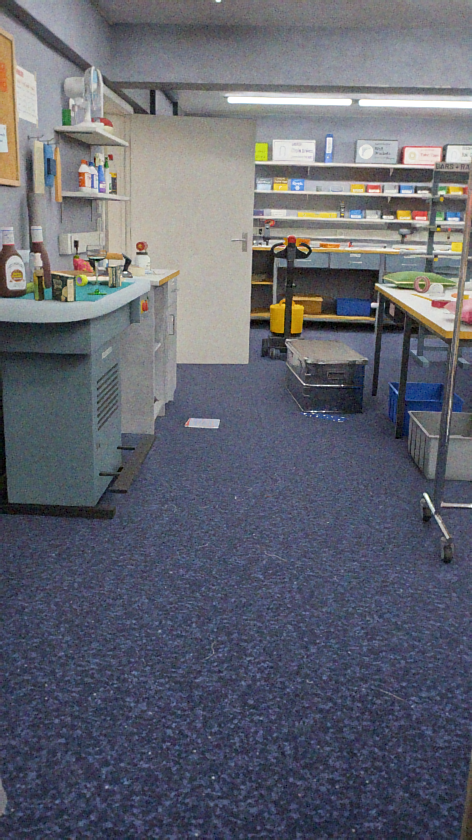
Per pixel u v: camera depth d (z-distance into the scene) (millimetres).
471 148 8130
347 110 7998
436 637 2240
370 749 1757
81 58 4050
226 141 5844
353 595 2478
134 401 4193
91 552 2738
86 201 4543
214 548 2800
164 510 3148
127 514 3095
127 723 1823
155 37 4628
